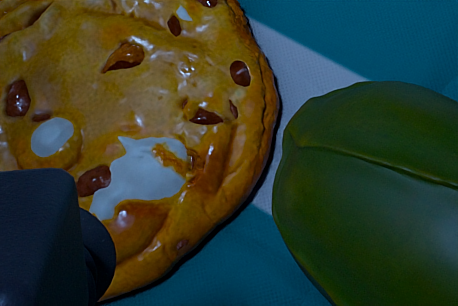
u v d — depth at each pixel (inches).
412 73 11.77
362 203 9.03
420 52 11.83
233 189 11.32
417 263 8.82
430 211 8.85
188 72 11.49
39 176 5.36
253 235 11.53
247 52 11.72
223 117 11.37
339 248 9.17
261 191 11.67
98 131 11.36
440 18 11.92
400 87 9.79
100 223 7.96
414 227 8.85
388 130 9.20
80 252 5.48
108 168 11.23
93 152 11.29
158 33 11.70
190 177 11.21
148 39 11.61
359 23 12.08
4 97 11.72
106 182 11.17
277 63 12.10
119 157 11.23
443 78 11.69
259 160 11.46
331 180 9.18
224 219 11.45
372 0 12.14
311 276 9.52
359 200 9.04
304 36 12.15
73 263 5.24
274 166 11.73
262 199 11.63
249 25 12.32
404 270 8.87
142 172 11.09
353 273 9.18
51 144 11.27
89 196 11.19
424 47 11.84
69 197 5.30
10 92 11.71
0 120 11.64
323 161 9.27
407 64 11.82
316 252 9.39
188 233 11.26
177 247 11.27
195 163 11.21
